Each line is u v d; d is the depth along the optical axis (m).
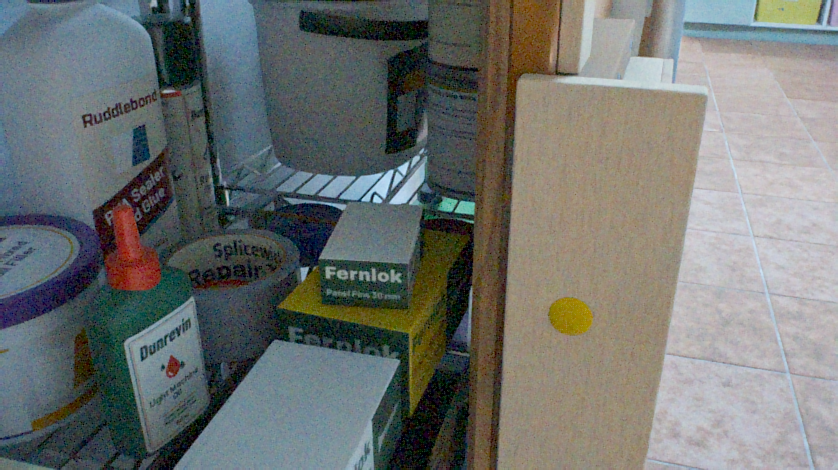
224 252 0.514
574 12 0.298
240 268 0.522
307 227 0.573
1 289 0.359
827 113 3.058
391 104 0.716
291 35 0.683
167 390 0.369
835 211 2.122
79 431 0.672
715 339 1.520
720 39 4.575
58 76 0.414
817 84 3.521
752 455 1.205
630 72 0.414
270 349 0.379
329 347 0.402
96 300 0.342
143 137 0.480
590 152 0.303
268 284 0.446
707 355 1.468
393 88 0.711
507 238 0.349
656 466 1.186
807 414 1.298
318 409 0.335
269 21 0.690
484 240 0.356
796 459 1.195
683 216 0.301
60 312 0.369
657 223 0.306
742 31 4.552
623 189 0.305
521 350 0.356
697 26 4.621
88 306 0.341
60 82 0.415
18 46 0.412
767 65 3.898
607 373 0.345
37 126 0.425
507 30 0.311
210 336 0.444
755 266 1.814
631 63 0.436
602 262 0.322
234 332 0.444
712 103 3.198
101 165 0.450
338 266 0.393
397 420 0.378
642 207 0.306
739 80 3.586
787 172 2.416
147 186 0.491
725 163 2.496
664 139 0.291
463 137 0.657
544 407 0.365
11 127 0.434
